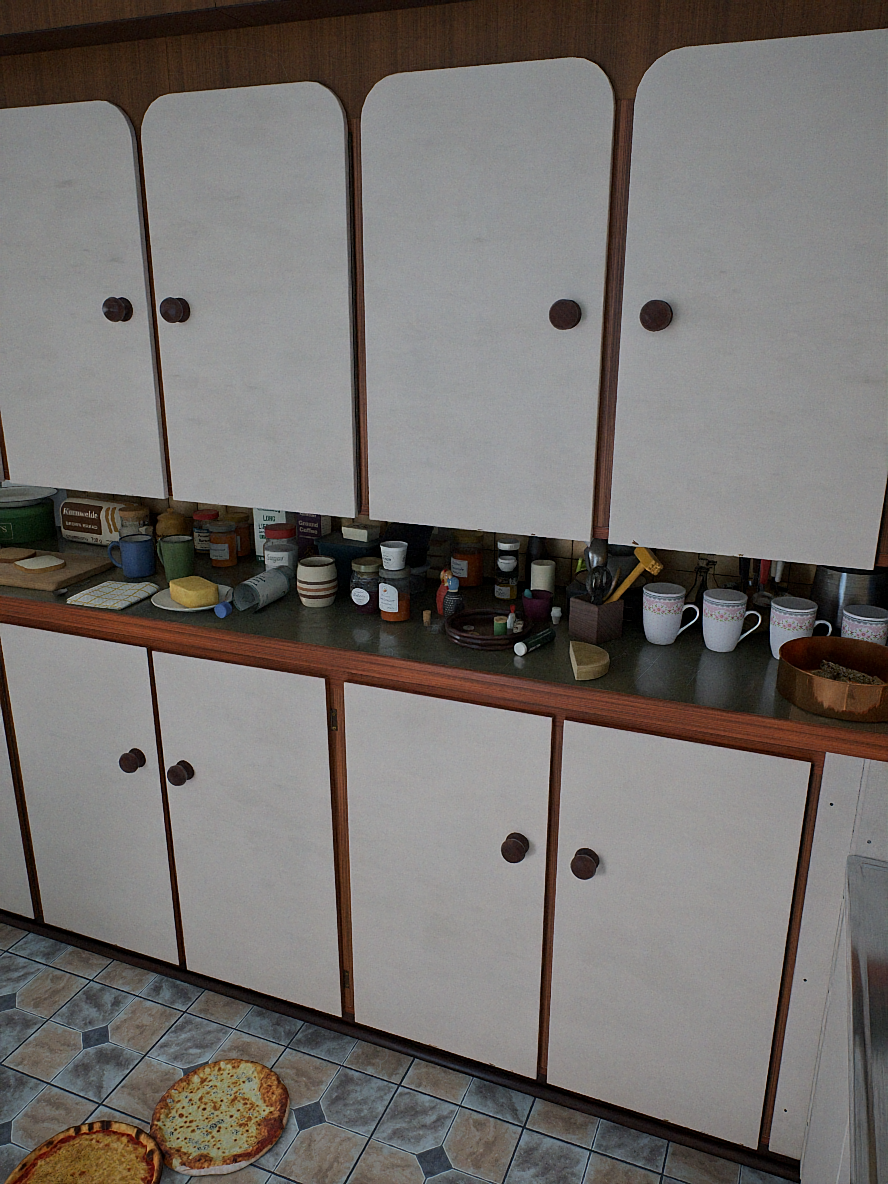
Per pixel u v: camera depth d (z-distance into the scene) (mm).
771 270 1458
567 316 1556
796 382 1491
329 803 1996
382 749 1901
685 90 1432
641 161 1484
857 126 1361
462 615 1965
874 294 1414
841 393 1470
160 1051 2183
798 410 1501
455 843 1899
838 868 1606
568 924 1851
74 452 2099
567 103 1501
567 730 1727
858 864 1547
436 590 2213
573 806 1769
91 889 2377
